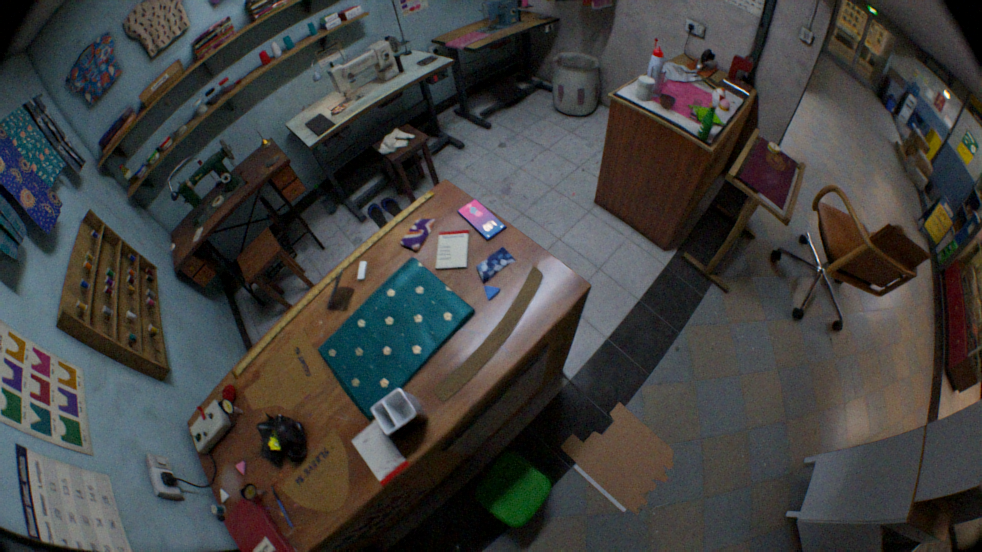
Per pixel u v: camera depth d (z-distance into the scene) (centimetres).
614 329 172.0
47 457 18.8
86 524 20.9
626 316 174.3
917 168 174.5
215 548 57.1
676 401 150.7
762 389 144.2
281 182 162.1
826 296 159.0
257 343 93.8
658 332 167.9
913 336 124.1
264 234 172.8
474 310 90.3
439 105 270.0
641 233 195.5
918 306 131.8
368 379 83.8
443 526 137.9
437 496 144.9
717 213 197.7
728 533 114.8
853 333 143.2
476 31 204.0
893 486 45.5
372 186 227.0
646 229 189.4
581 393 159.7
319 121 165.9
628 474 138.8
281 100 170.5
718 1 117.2
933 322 118.9
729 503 122.1
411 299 92.8
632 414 151.3
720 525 117.9
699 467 134.0
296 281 211.3
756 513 115.5
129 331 73.7
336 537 74.7
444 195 110.3
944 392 87.3
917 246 65.4
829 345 144.8
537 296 90.0
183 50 96.9
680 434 143.2
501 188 224.3
